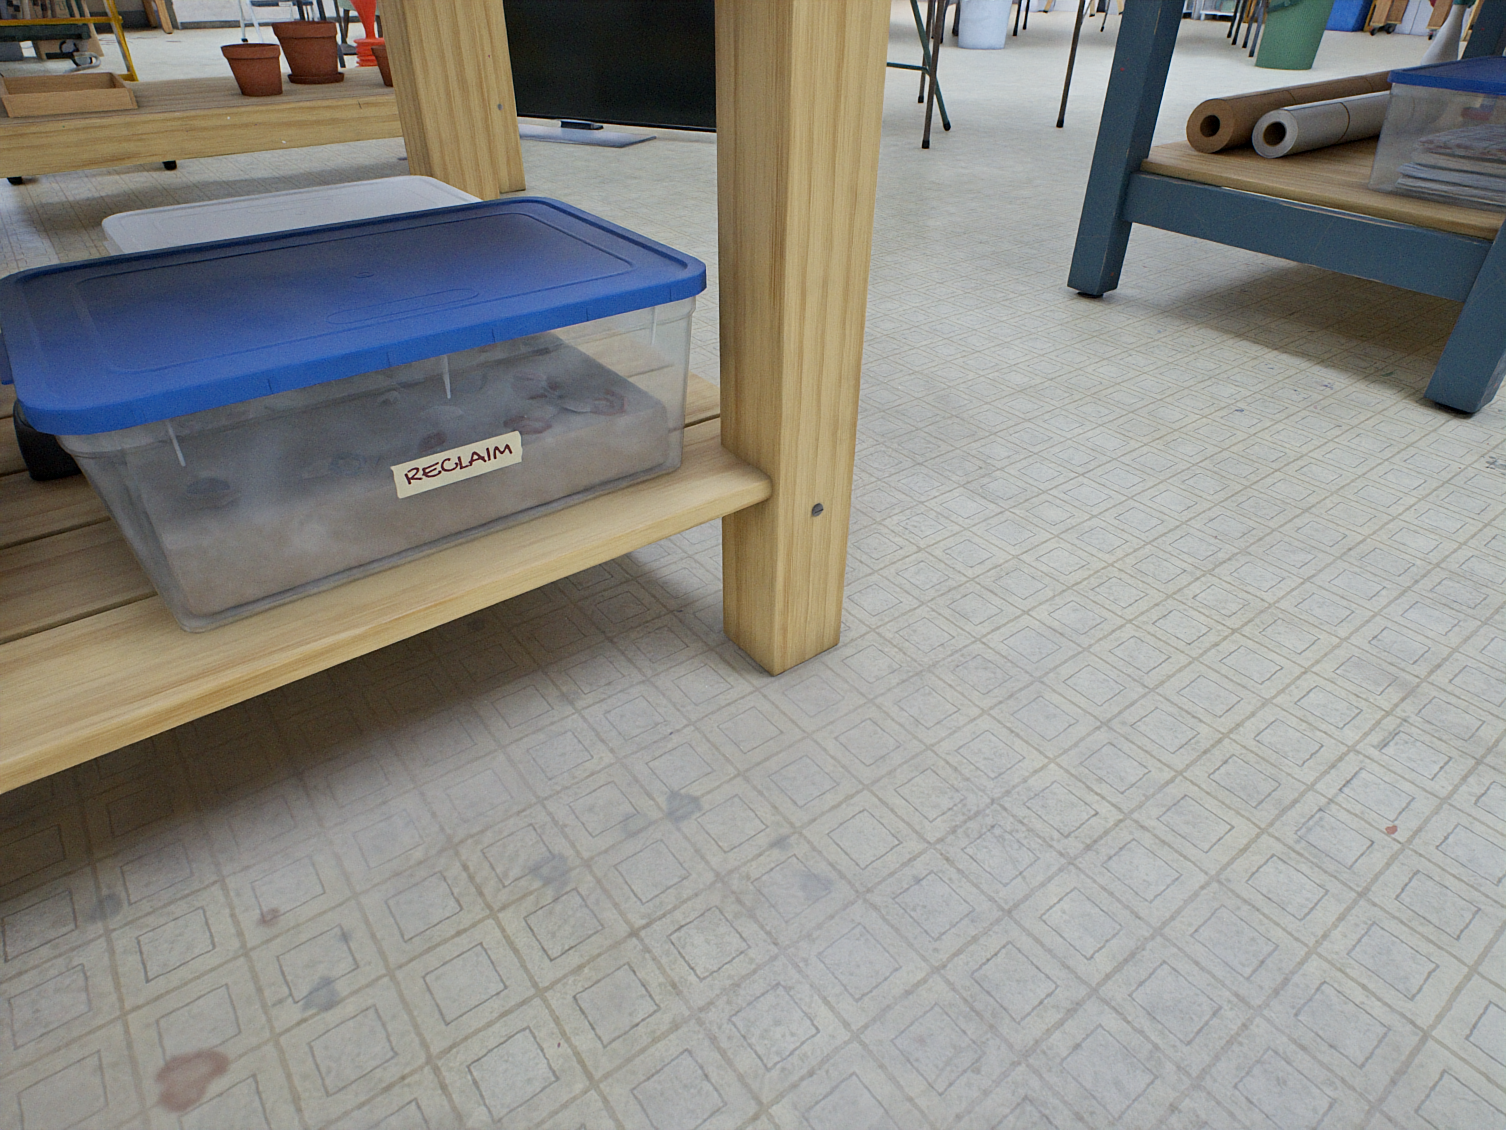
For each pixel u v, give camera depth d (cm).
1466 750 78.4
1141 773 75.9
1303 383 142.9
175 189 242.0
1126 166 160.0
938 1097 54.6
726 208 66.4
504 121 233.2
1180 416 132.7
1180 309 170.9
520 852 68.9
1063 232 214.7
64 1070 55.4
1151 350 153.8
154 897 65.4
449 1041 57.1
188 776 74.7
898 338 157.3
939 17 276.3
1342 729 80.4
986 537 105.5
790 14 55.0
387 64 223.7
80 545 64.8
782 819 71.7
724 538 83.5
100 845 69.0
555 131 312.1
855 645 89.3
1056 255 199.2
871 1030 57.9
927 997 59.7
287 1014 58.4
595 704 82.1
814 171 61.1
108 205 227.4
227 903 65.0
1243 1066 56.3
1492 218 129.8
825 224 63.7
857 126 61.5
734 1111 53.9
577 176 259.2
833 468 76.4
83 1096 54.2
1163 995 60.0
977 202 238.1
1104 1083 55.4
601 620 92.2
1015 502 112.1
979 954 62.3
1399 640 90.7
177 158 195.8
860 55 59.0
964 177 262.6
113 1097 54.2
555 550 64.8
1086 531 106.8
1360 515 110.3
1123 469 119.3
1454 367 131.2
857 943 62.9
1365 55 550.6
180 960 61.4
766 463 73.7
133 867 67.5
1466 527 108.3
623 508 69.7
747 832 70.6
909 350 152.8
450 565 63.2
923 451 123.0
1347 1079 55.7
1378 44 609.6
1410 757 77.7
